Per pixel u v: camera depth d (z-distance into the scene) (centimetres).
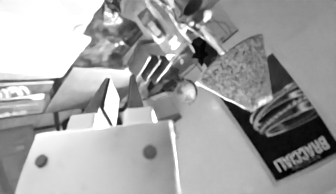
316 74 164.8
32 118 222.1
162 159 7.1
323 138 163.3
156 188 6.4
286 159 182.7
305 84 169.0
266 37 187.1
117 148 7.6
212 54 100.3
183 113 245.8
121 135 8.0
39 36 48.3
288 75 178.0
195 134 238.4
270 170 191.8
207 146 230.7
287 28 175.6
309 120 169.8
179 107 248.4
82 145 7.8
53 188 6.6
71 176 6.9
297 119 175.7
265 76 68.9
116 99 14.1
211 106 224.6
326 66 159.5
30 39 47.3
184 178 251.4
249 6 193.4
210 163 229.9
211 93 219.1
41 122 244.0
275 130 187.6
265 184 195.8
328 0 152.1
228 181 218.7
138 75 85.4
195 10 63.2
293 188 180.1
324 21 156.7
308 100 169.5
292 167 179.7
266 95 69.5
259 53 67.1
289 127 180.1
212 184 230.0
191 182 246.0
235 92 71.2
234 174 214.4
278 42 181.3
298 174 174.8
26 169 7.2
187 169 248.0
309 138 170.3
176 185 6.4
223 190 222.6
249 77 67.1
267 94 69.7
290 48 175.8
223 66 67.0
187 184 249.5
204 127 231.2
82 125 9.7
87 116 10.1
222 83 71.1
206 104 227.8
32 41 48.2
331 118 159.5
